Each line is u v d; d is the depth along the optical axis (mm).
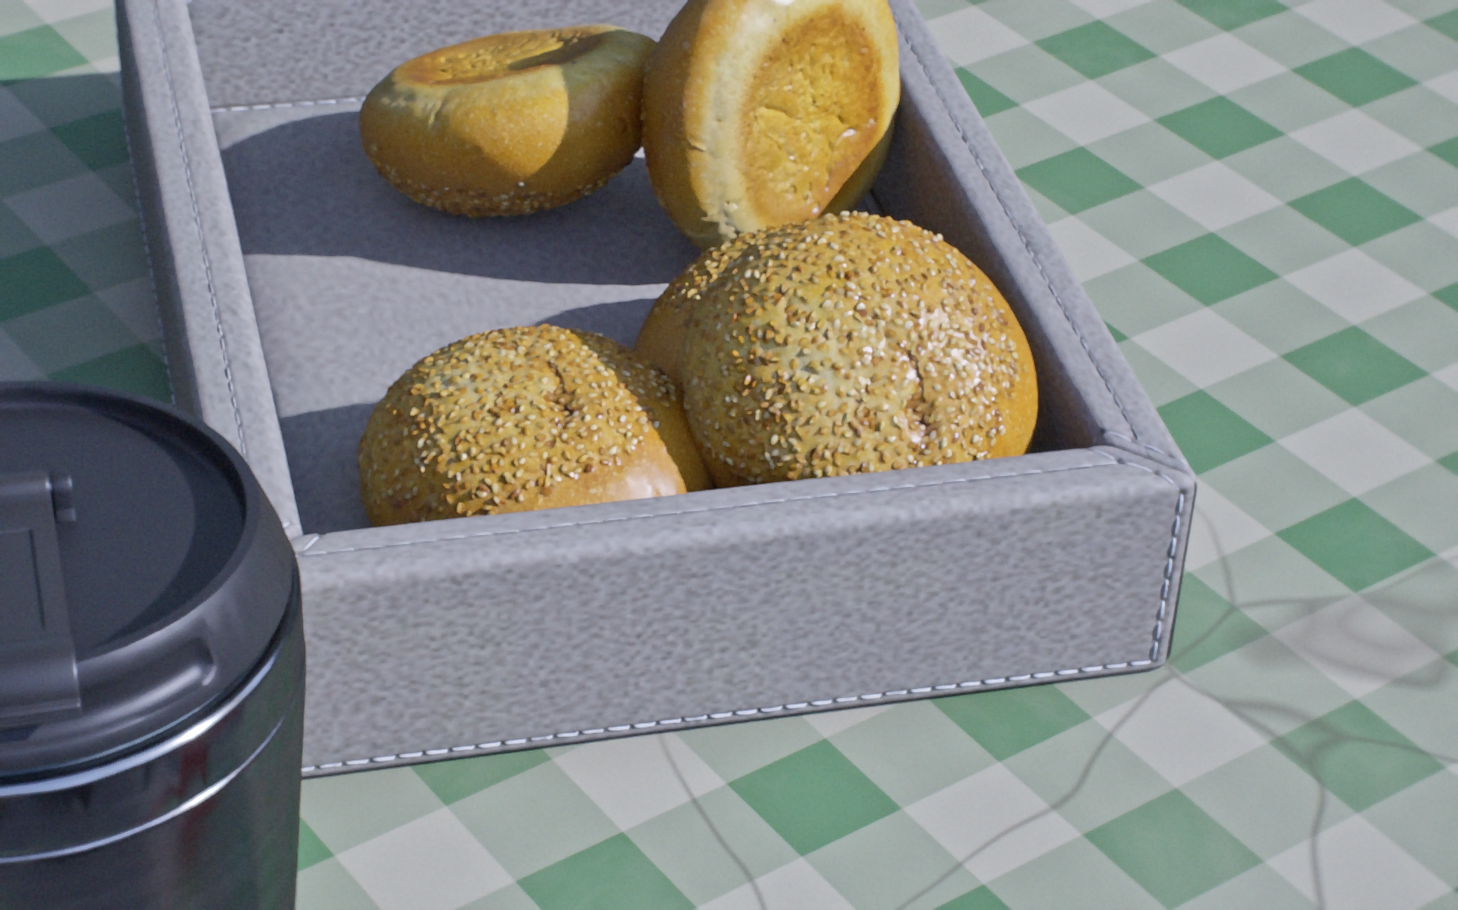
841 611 629
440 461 635
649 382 653
